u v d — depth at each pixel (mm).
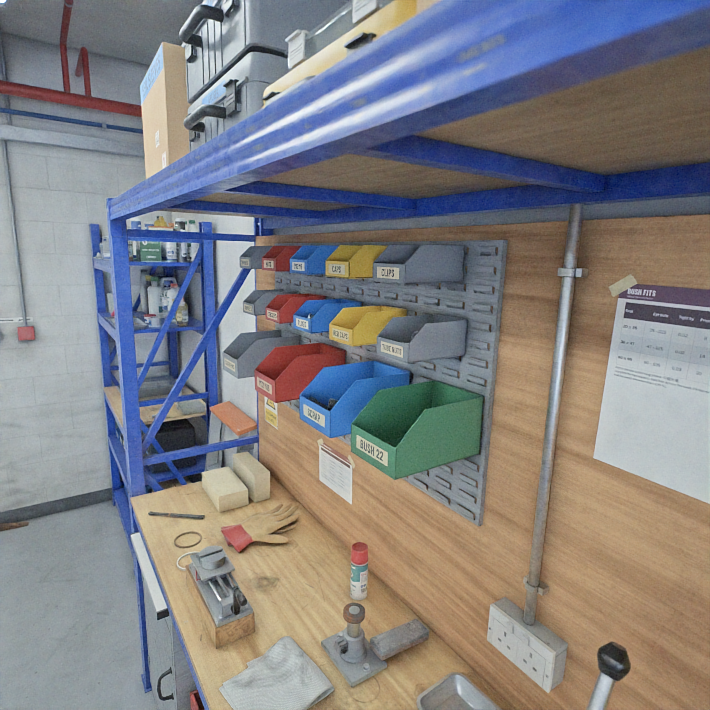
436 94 307
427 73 315
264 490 1832
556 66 245
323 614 1263
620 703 809
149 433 1857
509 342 932
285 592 1342
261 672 1072
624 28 210
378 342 996
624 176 747
